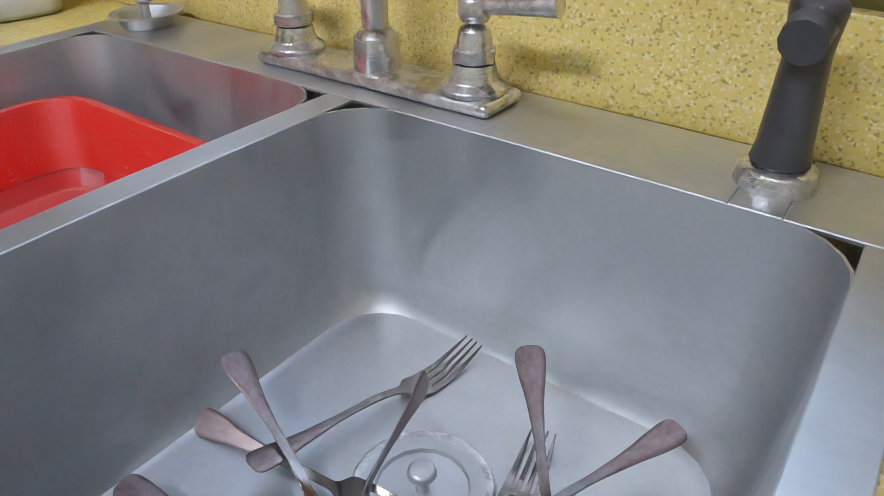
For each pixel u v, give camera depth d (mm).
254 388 469
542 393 442
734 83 465
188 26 758
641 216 437
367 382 529
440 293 579
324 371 540
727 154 456
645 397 488
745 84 461
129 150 676
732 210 399
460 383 527
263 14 727
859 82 418
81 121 714
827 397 264
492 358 548
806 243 375
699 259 424
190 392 494
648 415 484
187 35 726
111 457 448
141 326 446
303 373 538
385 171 558
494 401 510
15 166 700
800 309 384
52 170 731
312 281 570
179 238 452
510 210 499
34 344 389
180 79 690
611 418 493
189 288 470
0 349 373
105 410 439
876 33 401
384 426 490
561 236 481
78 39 740
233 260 495
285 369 541
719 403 453
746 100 465
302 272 557
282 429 489
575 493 411
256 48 679
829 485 229
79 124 716
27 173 712
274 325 547
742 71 459
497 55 572
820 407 260
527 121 508
